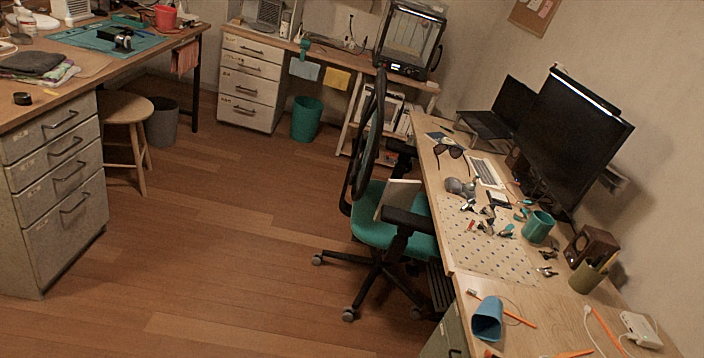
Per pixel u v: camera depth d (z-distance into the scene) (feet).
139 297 4.760
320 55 7.840
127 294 4.747
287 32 7.961
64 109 3.870
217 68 9.978
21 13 4.437
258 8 8.380
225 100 8.430
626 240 4.021
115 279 4.869
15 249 3.913
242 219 6.474
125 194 6.166
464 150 5.692
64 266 4.751
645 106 4.211
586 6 5.750
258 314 5.047
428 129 6.075
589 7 5.670
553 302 3.271
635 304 3.736
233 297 5.152
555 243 4.243
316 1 9.046
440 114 10.610
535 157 4.683
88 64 4.392
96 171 4.767
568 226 4.679
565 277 3.749
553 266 3.849
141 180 6.082
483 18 9.203
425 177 4.703
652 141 4.010
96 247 5.182
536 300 3.227
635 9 4.730
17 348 3.910
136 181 6.495
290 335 4.928
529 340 2.821
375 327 5.418
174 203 6.320
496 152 6.048
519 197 4.961
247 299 5.190
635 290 3.773
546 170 4.395
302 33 8.592
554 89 4.641
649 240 3.759
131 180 6.480
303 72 8.034
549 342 2.863
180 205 6.322
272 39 7.793
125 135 7.498
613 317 3.339
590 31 5.504
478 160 5.541
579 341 2.966
